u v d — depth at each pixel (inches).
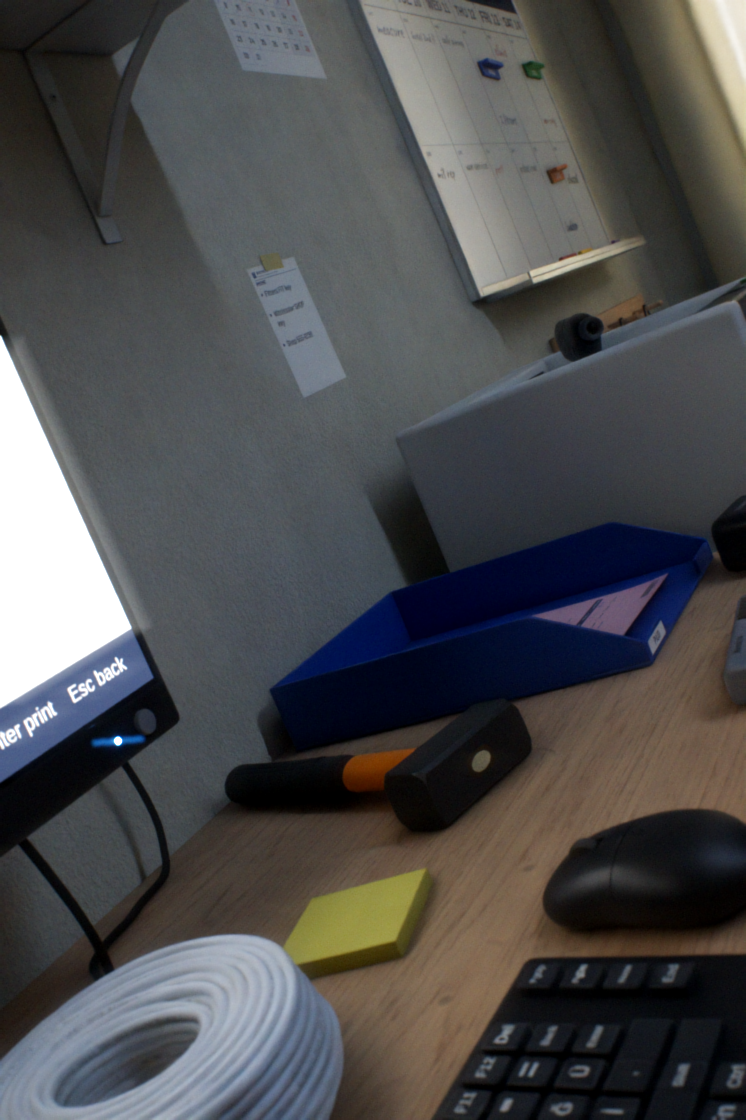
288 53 57.32
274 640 43.35
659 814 21.19
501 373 68.21
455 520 49.92
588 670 34.92
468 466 48.88
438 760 28.92
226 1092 17.06
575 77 101.28
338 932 24.70
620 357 44.60
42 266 38.55
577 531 47.58
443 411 53.08
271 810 35.85
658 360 43.98
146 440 40.51
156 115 46.44
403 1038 20.39
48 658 25.34
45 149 40.27
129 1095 17.81
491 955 21.92
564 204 85.59
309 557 46.73
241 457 44.82
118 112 39.87
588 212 90.14
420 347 60.31
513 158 79.05
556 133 89.21
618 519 46.63
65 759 25.00
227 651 40.96
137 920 31.43
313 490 48.32
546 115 88.42
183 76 48.90
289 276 51.40
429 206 66.44
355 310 55.64
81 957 30.46
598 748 29.64
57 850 32.45
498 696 36.59
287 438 47.80
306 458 48.55
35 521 26.13
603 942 20.70
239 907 29.39
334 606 47.23
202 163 48.25
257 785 36.16
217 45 51.94
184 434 42.34
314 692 39.78
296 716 40.45
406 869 27.42
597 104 102.27
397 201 63.04
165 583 39.29
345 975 23.57
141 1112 17.08
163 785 36.58
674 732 28.53
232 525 43.19
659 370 44.08
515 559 45.87
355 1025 21.50
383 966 23.28
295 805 35.36
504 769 30.28
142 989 21.55
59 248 39.49
